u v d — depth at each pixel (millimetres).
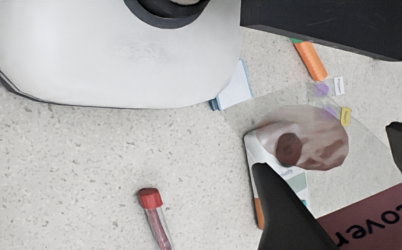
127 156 463
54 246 416
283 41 600
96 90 367
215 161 535
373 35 316
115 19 362
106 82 367
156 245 488
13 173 391
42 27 332
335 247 77
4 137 385
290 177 124
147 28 381
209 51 425
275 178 106
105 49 361
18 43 336
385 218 103
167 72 400
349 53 695
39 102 404
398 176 112
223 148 541
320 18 277
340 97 683
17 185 394
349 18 297
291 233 83
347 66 692
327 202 113
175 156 499
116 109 453
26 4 330
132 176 467
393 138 118
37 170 405
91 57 355
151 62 389
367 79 729
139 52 380
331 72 667
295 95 152
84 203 435
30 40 333
